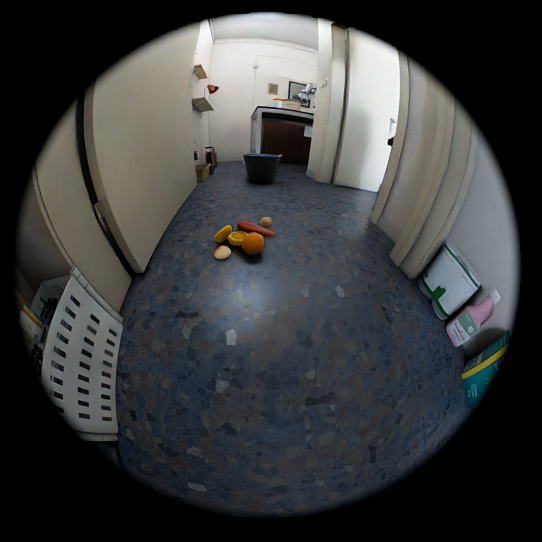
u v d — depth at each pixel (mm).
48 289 113
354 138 1002
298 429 174
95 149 123
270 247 544
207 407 198
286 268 474
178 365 251
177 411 177
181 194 781
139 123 240
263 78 1233
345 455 110
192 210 759
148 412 154
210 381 239
